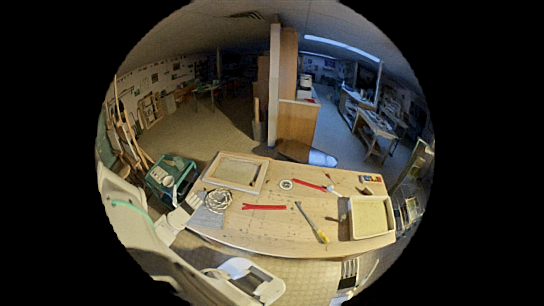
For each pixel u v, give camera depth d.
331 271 0.852
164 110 3.839
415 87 1.630
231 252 1.107
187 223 0.637
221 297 0.064
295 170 1.007
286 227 0.668
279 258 1.071
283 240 0.606
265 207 0.768
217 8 0.702
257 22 1.523
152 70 2.762
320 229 0.621
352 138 2.849
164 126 3.307
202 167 2.071
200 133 2.884
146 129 3.262
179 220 0.411
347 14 0.522
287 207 0.770
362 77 7.340
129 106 2.347
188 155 2.291
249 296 0.226
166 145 2.540
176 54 3.208
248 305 0.104
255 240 0.606
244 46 5.363
